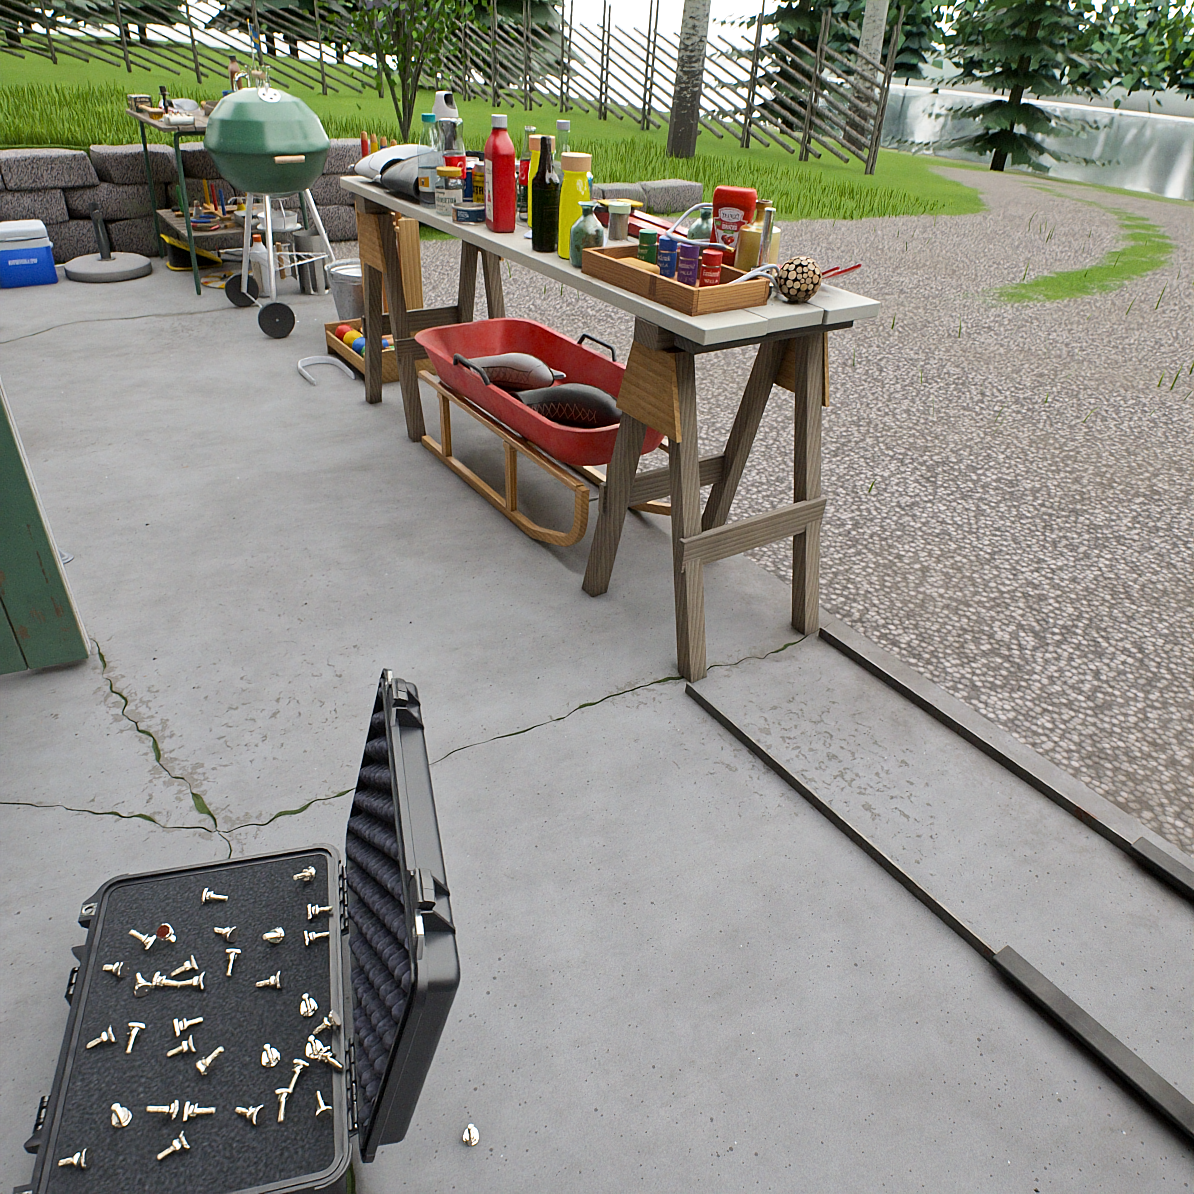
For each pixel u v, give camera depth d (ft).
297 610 6.423
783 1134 3.507
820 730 5.589
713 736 5.497
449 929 2.650
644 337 5.123
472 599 6.658
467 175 7.222
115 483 7.974
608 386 7.830
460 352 8.571
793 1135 3.505
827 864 4.682
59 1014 3.767
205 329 11.890
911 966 4.183
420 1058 2.701
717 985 4.056
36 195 13.846
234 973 3.556
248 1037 3.334
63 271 14.182
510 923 4.284
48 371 10.308
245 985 3.514
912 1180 3.378
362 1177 3.297
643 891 4.483
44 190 13.879
